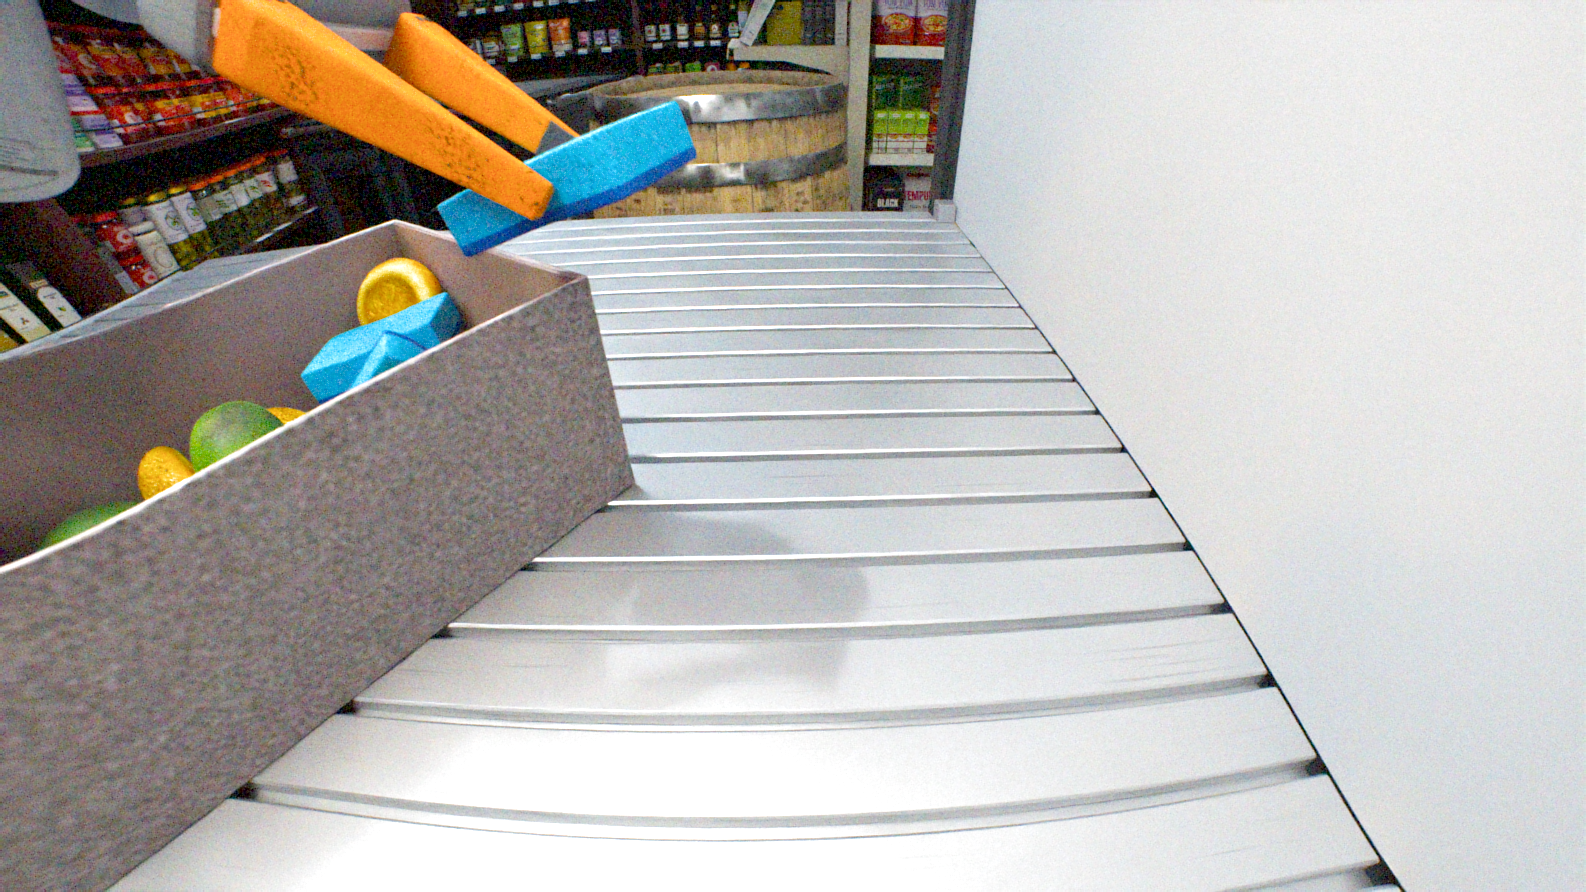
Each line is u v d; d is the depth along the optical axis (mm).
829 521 376
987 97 682
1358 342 227
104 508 281
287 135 1507
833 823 243
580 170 208
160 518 175
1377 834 207
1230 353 314
